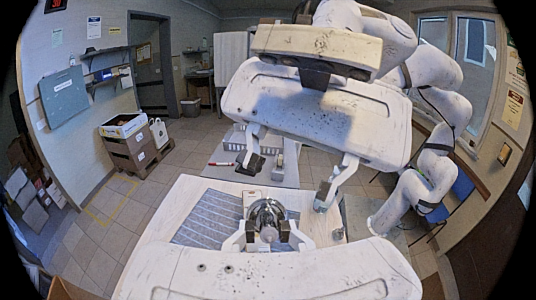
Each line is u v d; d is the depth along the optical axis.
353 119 0.117
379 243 0.087
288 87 0.147
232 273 0.074
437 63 0.138
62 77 0.489
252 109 0.150
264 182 0.678
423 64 0.165
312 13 3.682
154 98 2.913
